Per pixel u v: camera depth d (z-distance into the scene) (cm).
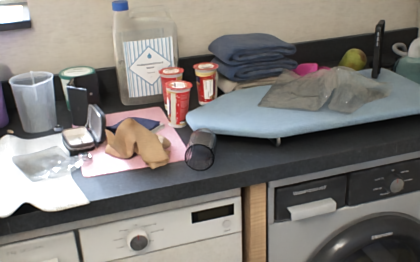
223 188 116.8
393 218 140.8
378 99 137.8
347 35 184.9
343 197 135.0
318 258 137.9
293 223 133.6
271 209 130.2
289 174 121.0
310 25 178.9
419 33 190.9
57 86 158.2
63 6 152.0
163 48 149.2
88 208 108.3
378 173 135.5
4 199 105.4
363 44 186.0
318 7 177.3
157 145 121.2
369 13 184.3
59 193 108.6
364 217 141.7
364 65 171.1
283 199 129.2
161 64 150.8
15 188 107.3
